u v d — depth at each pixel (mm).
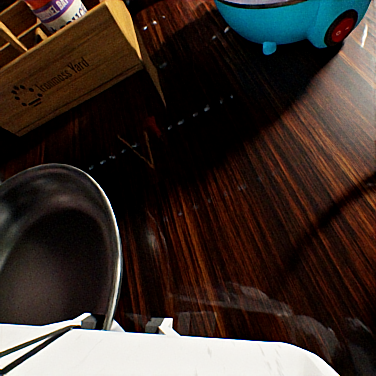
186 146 193
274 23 164
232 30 226
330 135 154
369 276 119
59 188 203
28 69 221
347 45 175
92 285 171
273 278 134
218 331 134
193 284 149
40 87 240
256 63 200
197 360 74
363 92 157
